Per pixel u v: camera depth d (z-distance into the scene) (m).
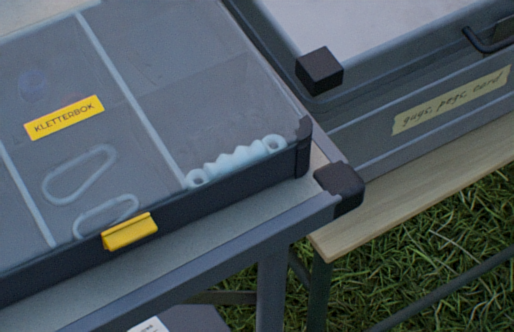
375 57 0.968
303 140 0.778
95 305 0.759
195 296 0.917
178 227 0.785
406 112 1.062
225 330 1.214
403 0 0.995
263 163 0.777
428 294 1.436
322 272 1.178
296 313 1.559
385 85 1.003
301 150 0.786
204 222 0.794
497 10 1.012
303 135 0.777
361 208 1.117
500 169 1.676
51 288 0.766
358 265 1.600
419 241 1.611
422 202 1.122
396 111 1.052
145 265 0.776
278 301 0.951
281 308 0.967
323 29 0.976
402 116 1.063
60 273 0.755
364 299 1.572
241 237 0.788
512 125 1.172
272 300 0.947
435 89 1.059
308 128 0.780
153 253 0.781
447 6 0.992
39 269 0.739
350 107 1.000
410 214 1.118
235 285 1.577
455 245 1.618
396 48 0.974
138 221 0.743
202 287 0.789
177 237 0.788
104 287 0.767
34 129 0.777
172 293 0.772
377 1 0.994
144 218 0.744
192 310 1.226
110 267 0.775
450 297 1.574
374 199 1.123
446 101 1.086
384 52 0.970
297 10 0.987
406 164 1.145
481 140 1.162
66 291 0.765
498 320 1.554
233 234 0.790
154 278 0.771
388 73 0.992
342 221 1.109
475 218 1.632
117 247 0.734
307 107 0.982
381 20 0.982
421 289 1.563
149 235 0.774
